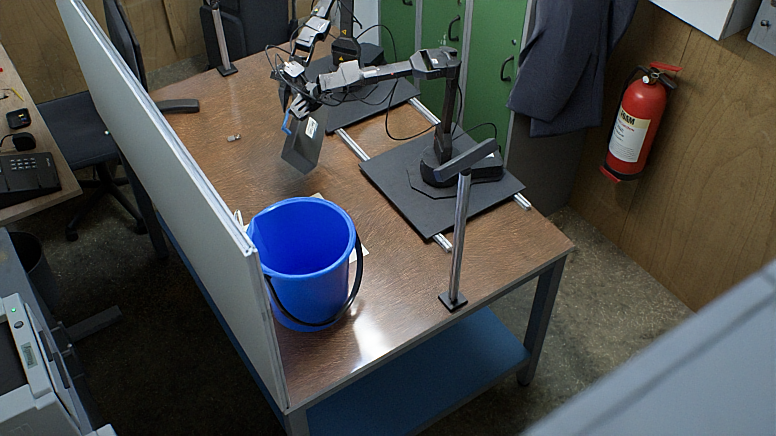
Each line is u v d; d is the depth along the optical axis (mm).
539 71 2440
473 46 2680
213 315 2936
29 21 3498
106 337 2865
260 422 2622
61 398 1696
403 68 1965
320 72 2672
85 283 3045
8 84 2750
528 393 2701
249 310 1561
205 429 2604
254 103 2593
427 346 2562
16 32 3495
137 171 2274
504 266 2093
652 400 425
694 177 2642
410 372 2492
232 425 2614
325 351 1901
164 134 1577
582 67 2434
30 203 2331
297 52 2802
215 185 2314
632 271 3089
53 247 3177
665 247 2927
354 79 1948
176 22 3881
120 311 2906
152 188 2126
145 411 2651
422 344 2567
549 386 2721
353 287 1966
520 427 2610
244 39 3505
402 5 2978
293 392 1821
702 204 2665
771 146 2316
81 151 2903
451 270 1913
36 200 2340
